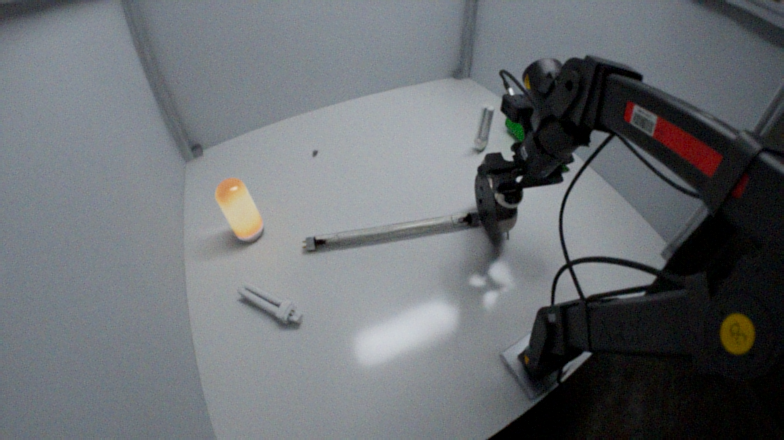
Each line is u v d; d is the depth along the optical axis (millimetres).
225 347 429
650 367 935
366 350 436
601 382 946
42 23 146
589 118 228
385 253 552
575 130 294
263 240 574
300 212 620
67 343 148
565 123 288
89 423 127
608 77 194
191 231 590
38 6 133
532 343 345
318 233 584
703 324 102
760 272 67
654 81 437
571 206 619
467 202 630
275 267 533
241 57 666
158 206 488
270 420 357
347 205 630
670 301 147
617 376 948
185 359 374
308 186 670
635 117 173
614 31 470
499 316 465
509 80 868
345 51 799
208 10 529
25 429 67
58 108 198
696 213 418
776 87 185
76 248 209
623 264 183
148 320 319
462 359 422
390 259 543
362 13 731
